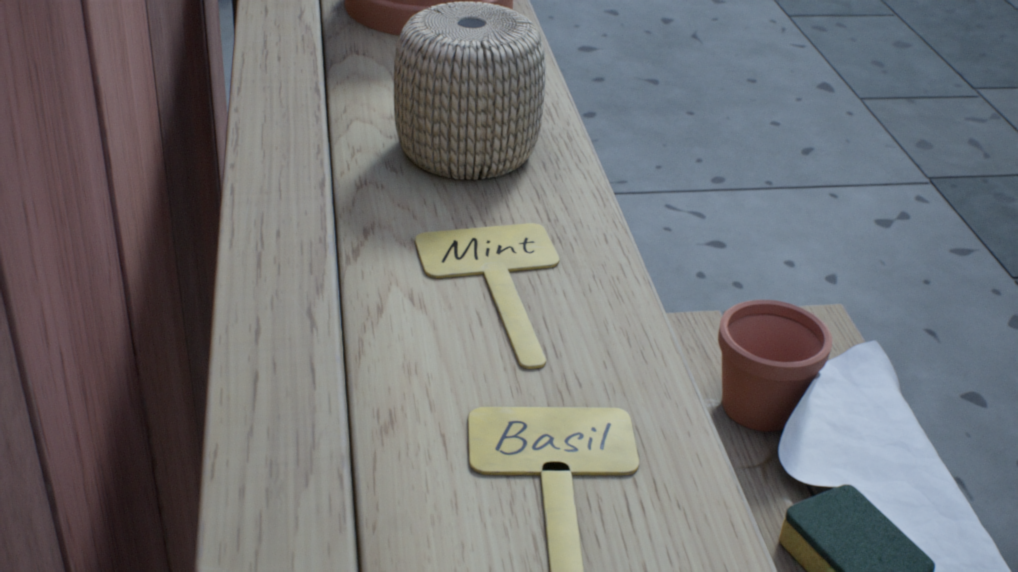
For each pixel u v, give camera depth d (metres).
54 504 0.320
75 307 0.359
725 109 3.339
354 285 0.534
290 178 0.410
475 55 0.575
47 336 0.320
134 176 0.485
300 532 0.278
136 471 0.460
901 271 2.711
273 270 0.365
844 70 3.597
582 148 0.647
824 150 3.169
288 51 0.494
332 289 0.358
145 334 0.496
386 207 0.589
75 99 0.372
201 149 0.794
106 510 0.393
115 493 0.411
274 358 0.330
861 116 3.346
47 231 0.325
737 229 2.825
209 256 0.819
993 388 2.379
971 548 0.897
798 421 0.986
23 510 0.283
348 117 0.665
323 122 0.445
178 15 0.678
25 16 0.309
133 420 0.459
